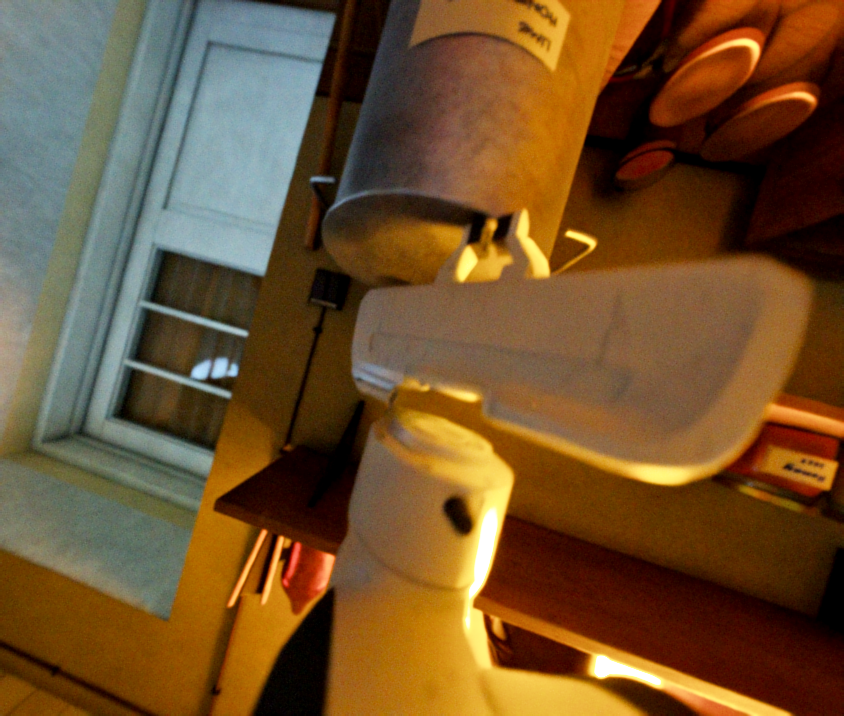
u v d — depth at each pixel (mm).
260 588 313
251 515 275
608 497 423
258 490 314
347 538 119
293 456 425
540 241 162
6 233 686
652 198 422
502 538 361
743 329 57
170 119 915
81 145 771
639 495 418
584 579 323
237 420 490
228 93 902
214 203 901
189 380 901
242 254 881
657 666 233
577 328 82
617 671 418
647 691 79
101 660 513
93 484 778
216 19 904
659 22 287
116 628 510
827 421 227
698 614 318
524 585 283
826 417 223
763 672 257
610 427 68
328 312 475
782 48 281
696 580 398
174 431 964
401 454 96
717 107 344
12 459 785
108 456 867
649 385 67
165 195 916
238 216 894
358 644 71
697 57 242
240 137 895
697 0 266
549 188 156
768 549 399
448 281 135
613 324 76
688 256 415
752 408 53
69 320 833
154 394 989
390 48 163
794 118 264
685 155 418
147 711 501
